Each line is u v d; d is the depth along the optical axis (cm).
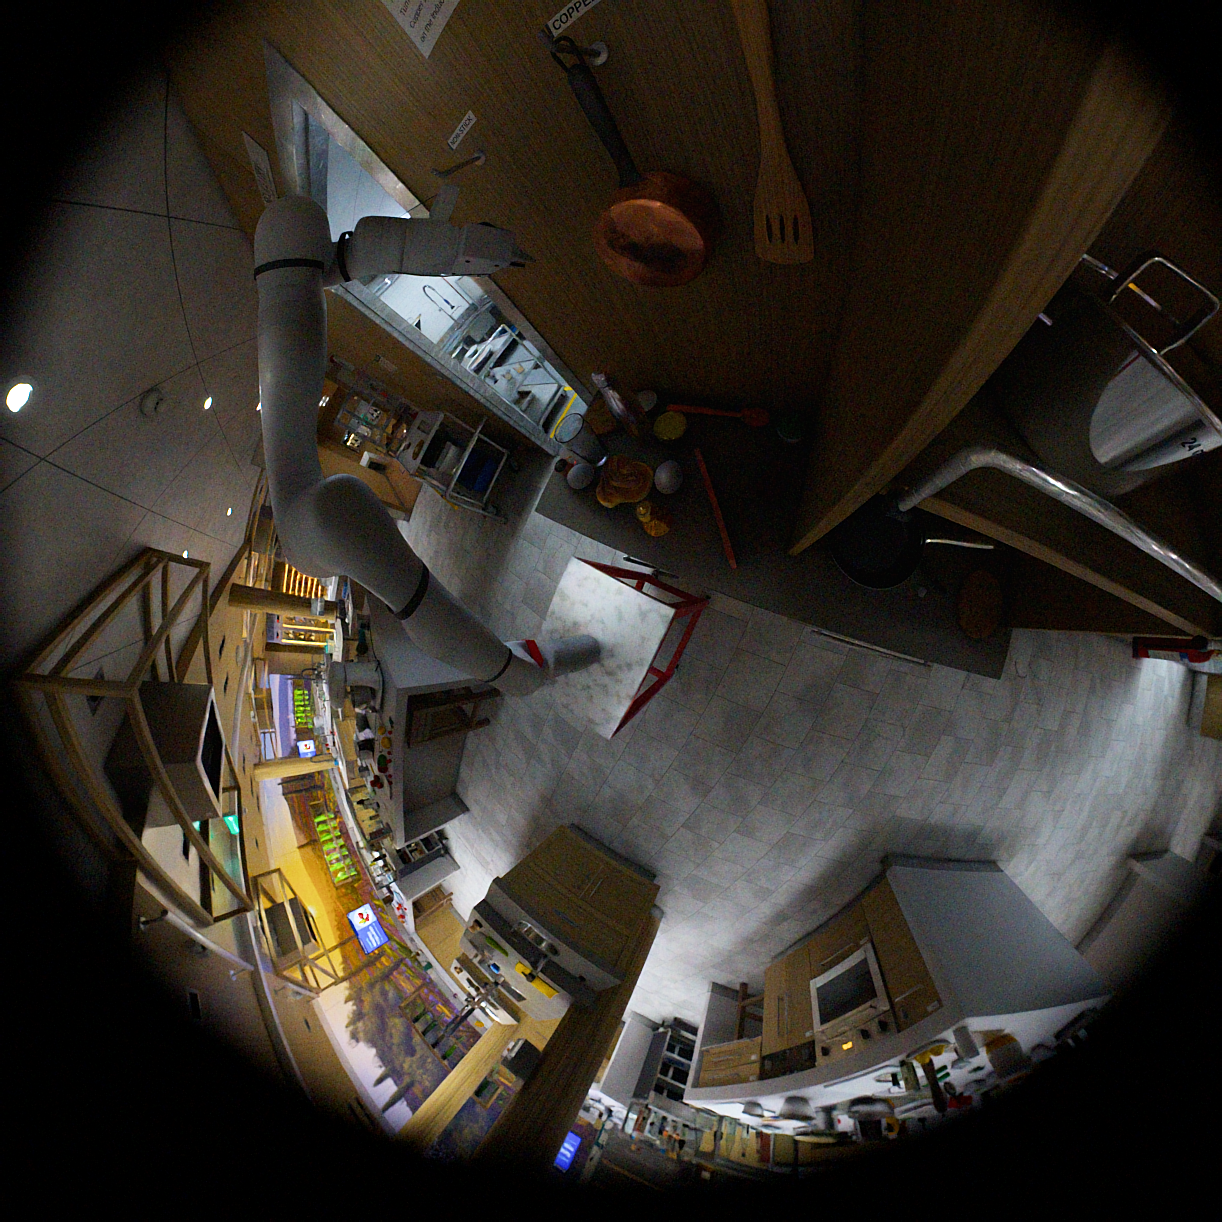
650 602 65.6
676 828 86.7
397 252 11.3
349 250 7.9
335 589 240.4
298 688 227.1
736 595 48.3
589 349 60.4
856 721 81.2
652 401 66.0
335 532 11.3
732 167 12.7
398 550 18.4
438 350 100.6
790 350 37.6
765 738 96.8
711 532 54.1
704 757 103.3
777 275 25.2
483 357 152.9
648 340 50.7
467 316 283.3
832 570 42.5
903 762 57.8
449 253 15.6
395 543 18.2
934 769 45.7
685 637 113.5
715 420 62.1
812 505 32.2
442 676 116.4
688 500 58.2
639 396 68.3
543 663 48.4
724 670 118.8
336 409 384.9
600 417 74.5
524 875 48.7
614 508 64.5
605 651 65.4
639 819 95.5
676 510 58.5
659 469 56.5
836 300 24.0
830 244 17.0
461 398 145.5
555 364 74.5
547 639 72.8
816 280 22.9
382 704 87.3
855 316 18.1
